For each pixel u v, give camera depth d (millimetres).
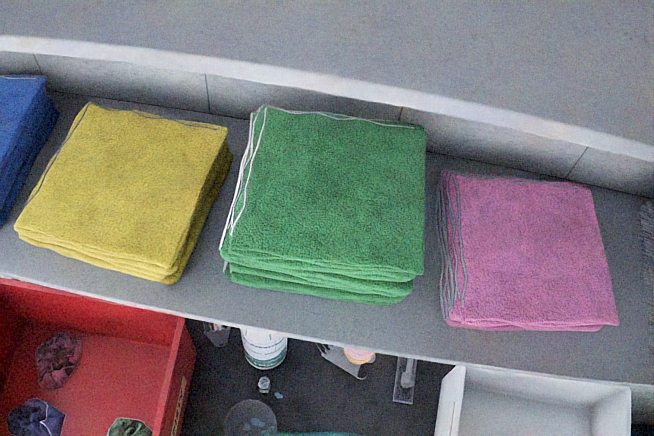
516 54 272
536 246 586
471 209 605
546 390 985
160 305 560
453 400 914
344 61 256
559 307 547
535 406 1023
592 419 1000
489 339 569
